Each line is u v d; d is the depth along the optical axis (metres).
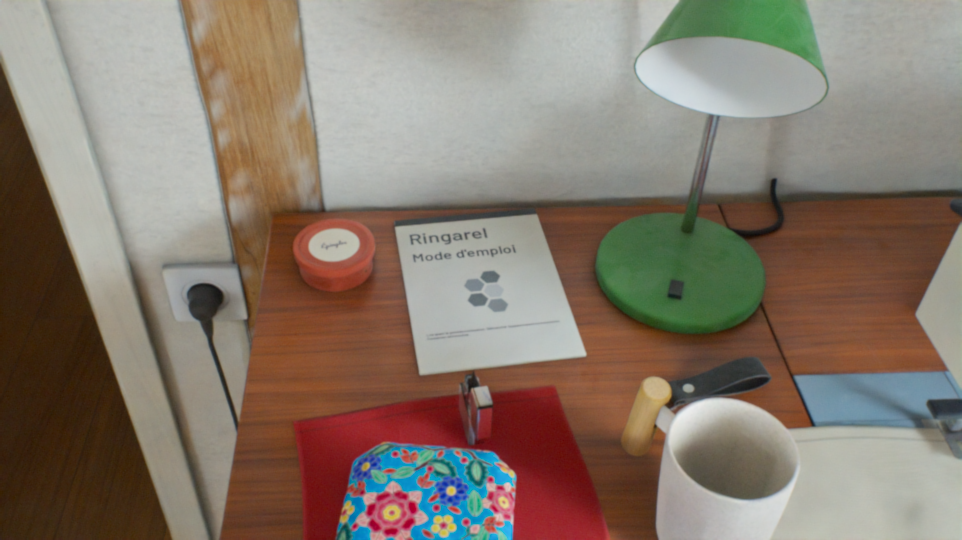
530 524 0.685
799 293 0.878
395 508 0.592
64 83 0.852
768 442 0.648
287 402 0.766
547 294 0.865
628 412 0.766
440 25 0.850
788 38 0.591
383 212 0.955
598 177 0.979
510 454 0.731
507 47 0.870
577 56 0.881
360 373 0.791
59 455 1.631
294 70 0.866
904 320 0.855
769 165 0.984
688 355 0.815
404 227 0.933
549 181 0.979
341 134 0.922
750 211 0.970
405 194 0.978
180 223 0.985
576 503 0.699
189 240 1.001
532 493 0.705
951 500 0.709
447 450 0.631
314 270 0.845
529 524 0.685
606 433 0.749
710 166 0.980
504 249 0.911
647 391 0.652
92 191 0.933
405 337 0.823
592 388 0.784
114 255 0.990
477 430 0.688
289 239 0.919
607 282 0.861
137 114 0.894
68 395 1.729
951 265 0.649
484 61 0.878
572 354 0.809
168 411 1.164
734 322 0.836
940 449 0.745
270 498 0.697
